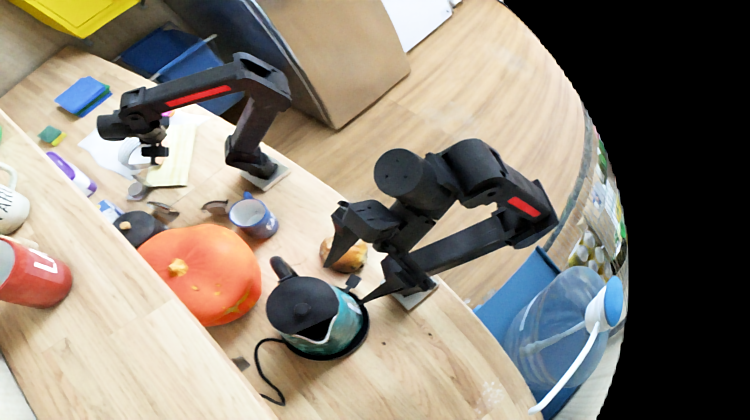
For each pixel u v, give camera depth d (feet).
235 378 1.297
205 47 5.263
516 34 3.038
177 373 1.420
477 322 2.010
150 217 3.282
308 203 3.034
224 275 2.628
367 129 5.620
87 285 1.768
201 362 1.384
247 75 2.036
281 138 6.538
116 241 1.757
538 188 1.146
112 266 1.728
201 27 5.604
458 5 4.175
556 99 2.844
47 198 2.082
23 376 1.799
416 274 1.355
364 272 2.633
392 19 4.428
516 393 1.627
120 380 1.535
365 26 4.096
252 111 2.421
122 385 1.523
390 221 1.234
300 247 2.979
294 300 2.191
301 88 5.303
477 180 1.006
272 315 2.250
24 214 2.090
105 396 1.546
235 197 3.428
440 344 2.145
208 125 3.809
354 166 5.648
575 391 1.480
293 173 3.174
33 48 5.651
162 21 5.788
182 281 2.733
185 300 2.695
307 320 2.121
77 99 4.791
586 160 0.889
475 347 1.969
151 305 1.569
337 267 2.667
